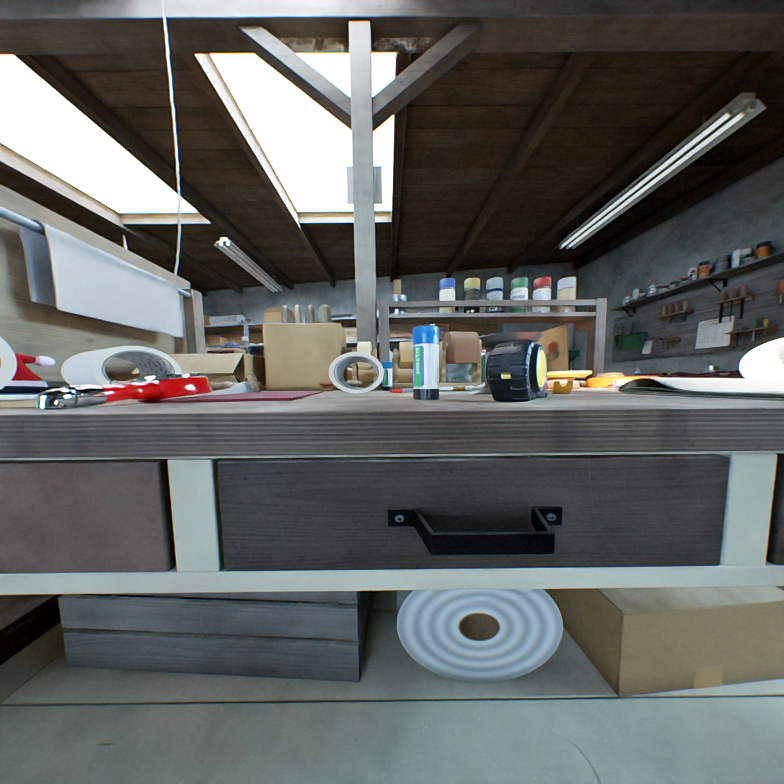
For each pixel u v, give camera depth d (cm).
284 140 160.6
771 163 166.3
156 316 74.7
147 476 18.8
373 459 19.0
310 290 405.3
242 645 39.0
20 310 50.4
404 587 19.8
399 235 269.2
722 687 38.0
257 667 39.1
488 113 142.9
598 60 118.9
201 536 19.4
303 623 38.1
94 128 151.7
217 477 19.5
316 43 94.9
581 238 225.2
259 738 32.9
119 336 68.9
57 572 19.4
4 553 19.3
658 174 160.4
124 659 40.3
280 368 64.9
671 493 19.0
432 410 14.3
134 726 34.2
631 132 155.0
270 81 128.1
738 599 37.9
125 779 29.6
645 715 34.9
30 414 14.2
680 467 18.9
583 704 36.1
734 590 39.6
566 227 239.1
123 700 37.0
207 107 138.3
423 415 14.3
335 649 38.2
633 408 14.3
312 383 65.1
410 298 378.5
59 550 19.3
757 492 19.3
